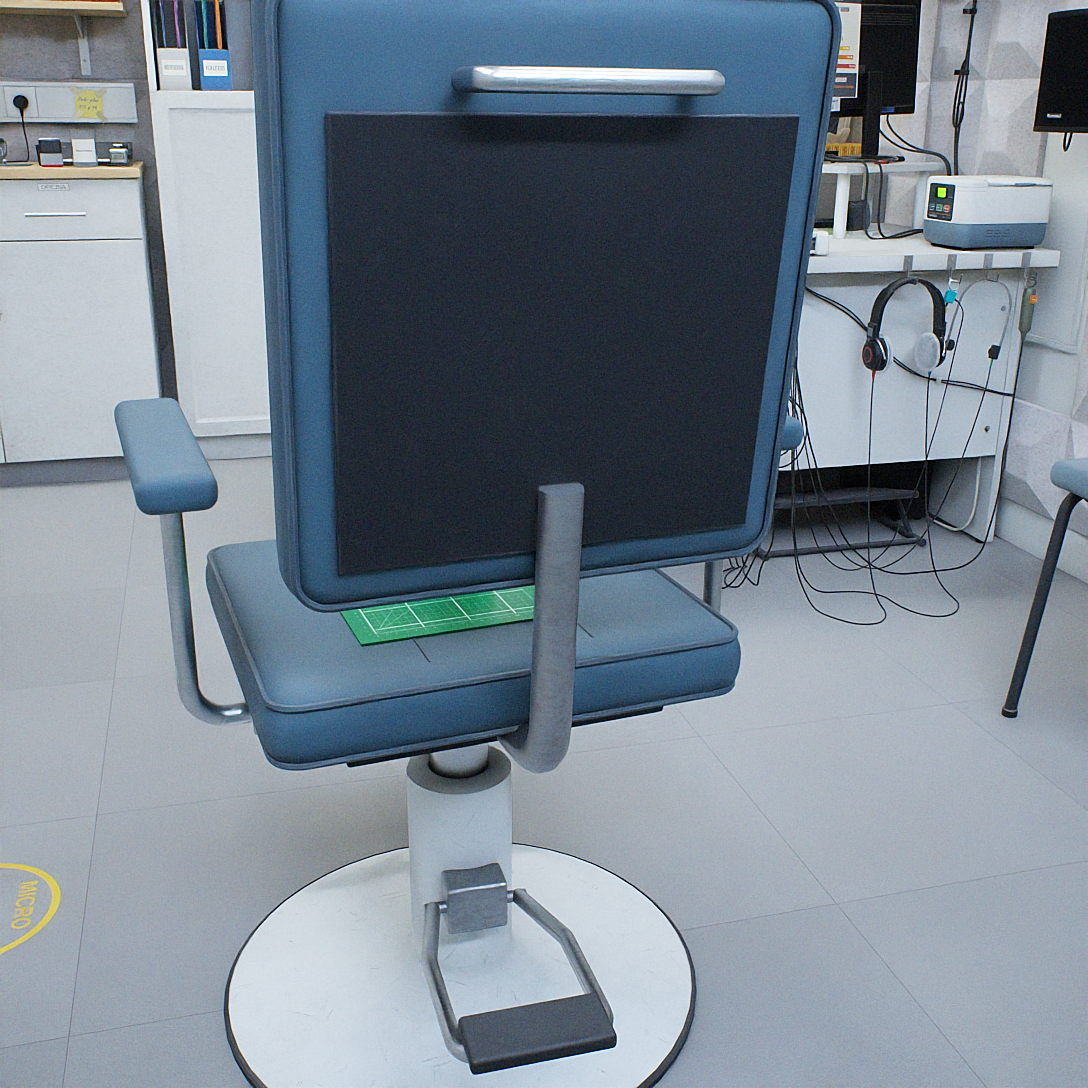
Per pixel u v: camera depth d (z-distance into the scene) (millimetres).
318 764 1131
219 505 3391
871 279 2789
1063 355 2904
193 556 3004
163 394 3868
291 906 1666
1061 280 2889
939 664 2446
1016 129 2933
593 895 1686
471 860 1429
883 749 2118
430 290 929
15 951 1594
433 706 1153
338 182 870
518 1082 1359
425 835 1429
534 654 1095
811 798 1965
